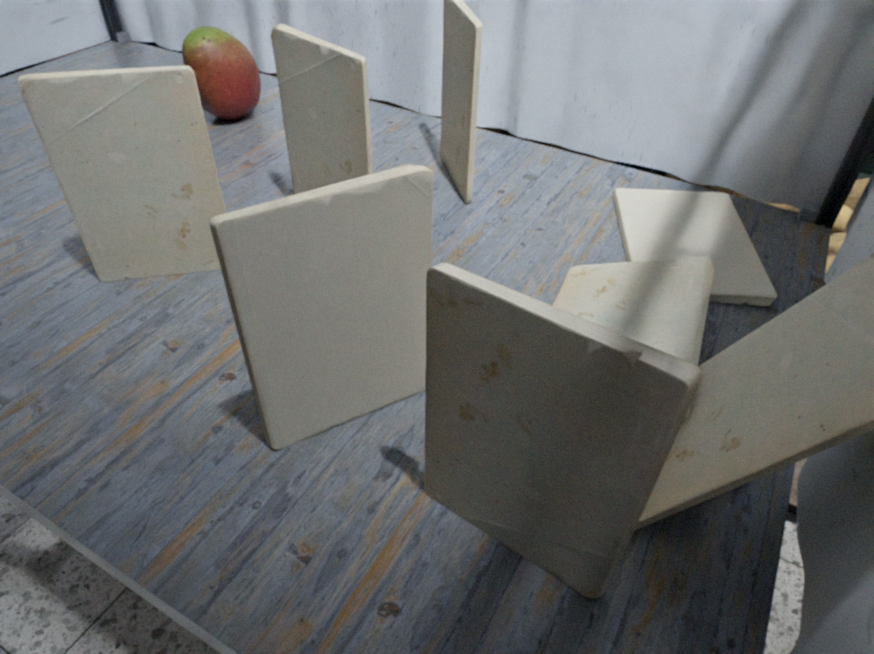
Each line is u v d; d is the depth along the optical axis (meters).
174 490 0.459
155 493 0.457
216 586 0.406
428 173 0.402
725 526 0.447
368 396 0.505
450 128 0.791
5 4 1.032
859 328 0.355
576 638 0.387
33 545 1.254
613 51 0.784
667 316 0.545
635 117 0.821
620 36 0.769
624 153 0.857
